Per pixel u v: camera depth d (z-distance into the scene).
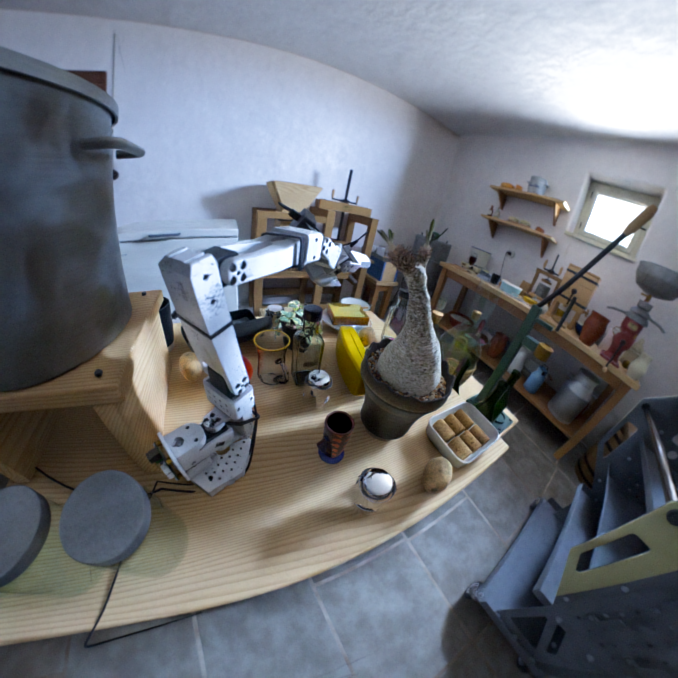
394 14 0.603
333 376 0.447
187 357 0.334
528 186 1.444
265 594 0.515
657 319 0.829
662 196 0.694
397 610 0.516
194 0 0.488
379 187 2.107
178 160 1.252
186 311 0.157
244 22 0.703
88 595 0.084
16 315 0.083
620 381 0.844
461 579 0.610
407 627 0.462
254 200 1.720
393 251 0.208
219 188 1.533
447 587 0.586
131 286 1.121
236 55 0.932
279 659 0.344
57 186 0.083
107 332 0.170
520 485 1.016
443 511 0.890
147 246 1.056
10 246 0.068
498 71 0.791
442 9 0.503
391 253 0.210
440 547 0.738
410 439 0.349
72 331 0.129
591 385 1.061
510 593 0.470
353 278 2.096
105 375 0.147
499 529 0.797
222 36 0.802
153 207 1.358
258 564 0.167
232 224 1.399
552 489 0.978
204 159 1.342
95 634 0.232
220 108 1.151
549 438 1.362
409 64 1.020
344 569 0.642
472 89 1.083
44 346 0.107
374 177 2.021
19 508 0.066
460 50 0.741
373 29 0.743
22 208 0.067
